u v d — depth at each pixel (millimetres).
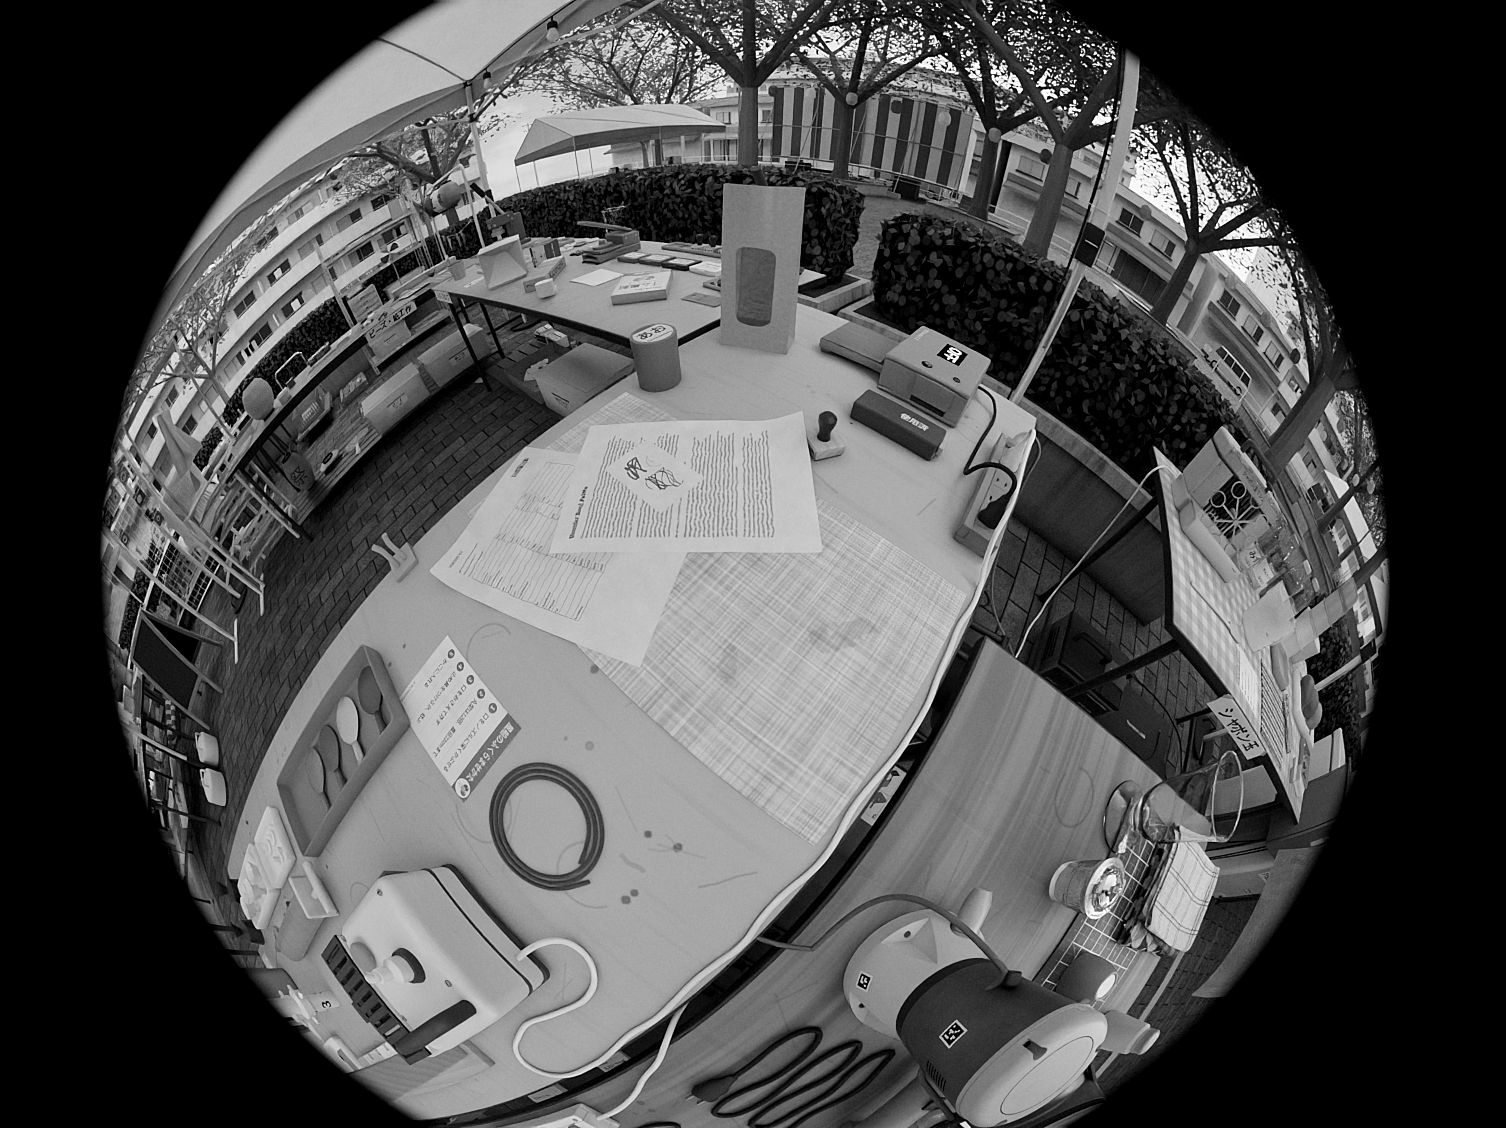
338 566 1165
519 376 1573
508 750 289
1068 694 672
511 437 1515
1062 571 1203
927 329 554
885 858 251
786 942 216
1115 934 150
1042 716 305
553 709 311
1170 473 533
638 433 484
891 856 252
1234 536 361
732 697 322
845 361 589
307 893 116
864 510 426
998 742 296
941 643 346
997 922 204
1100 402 811
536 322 2143
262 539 1066
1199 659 322
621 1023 160
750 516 416
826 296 1278
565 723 306
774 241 439
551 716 308
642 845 257
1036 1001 67
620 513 416
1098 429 866
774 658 340
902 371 498
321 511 1345
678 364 520
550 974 181
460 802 257
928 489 446
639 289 705
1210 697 859
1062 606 1127
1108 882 152
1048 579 1183
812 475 451
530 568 381
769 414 507
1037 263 749
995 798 269
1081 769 271
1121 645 1037
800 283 788
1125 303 4659
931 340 532
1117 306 611
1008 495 341
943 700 788
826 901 235
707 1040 156
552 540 399
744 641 348
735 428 489
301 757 227
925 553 399
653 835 262
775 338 573
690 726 309
